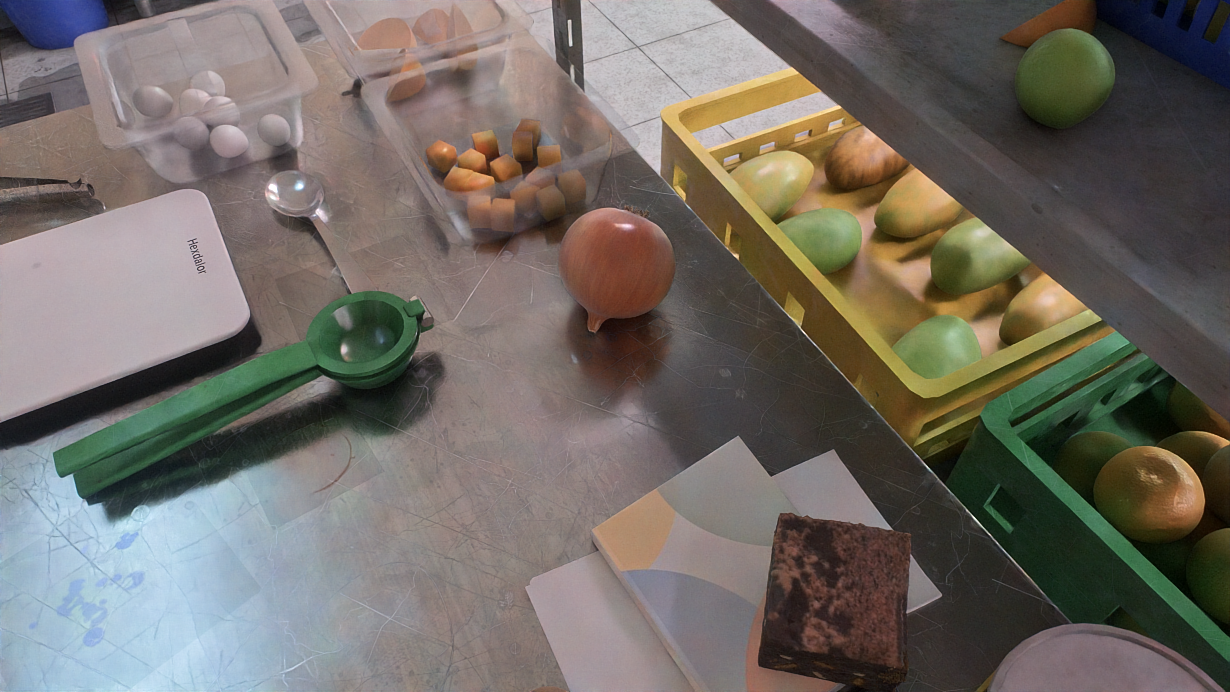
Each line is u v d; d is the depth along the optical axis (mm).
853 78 483
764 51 2279
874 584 419
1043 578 638
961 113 449
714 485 487
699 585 455
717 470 491
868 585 418
